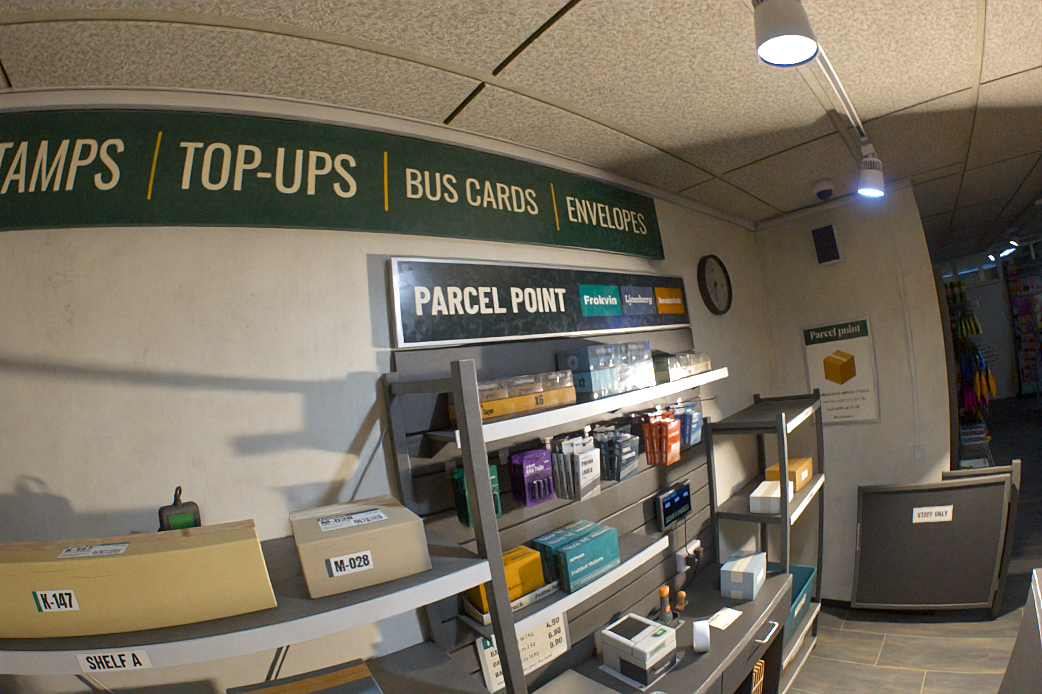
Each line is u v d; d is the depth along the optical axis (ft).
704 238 6.839
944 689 3.171
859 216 6.699
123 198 1.925
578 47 2.933
